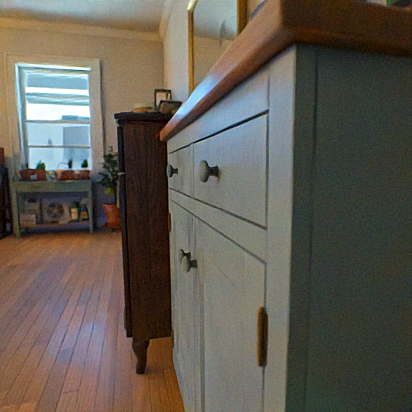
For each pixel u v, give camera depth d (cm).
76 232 344.9
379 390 26.6
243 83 29.6
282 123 22.5
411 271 25.9
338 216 23.0
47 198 348.6
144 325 100.7
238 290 35.5
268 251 25.7
